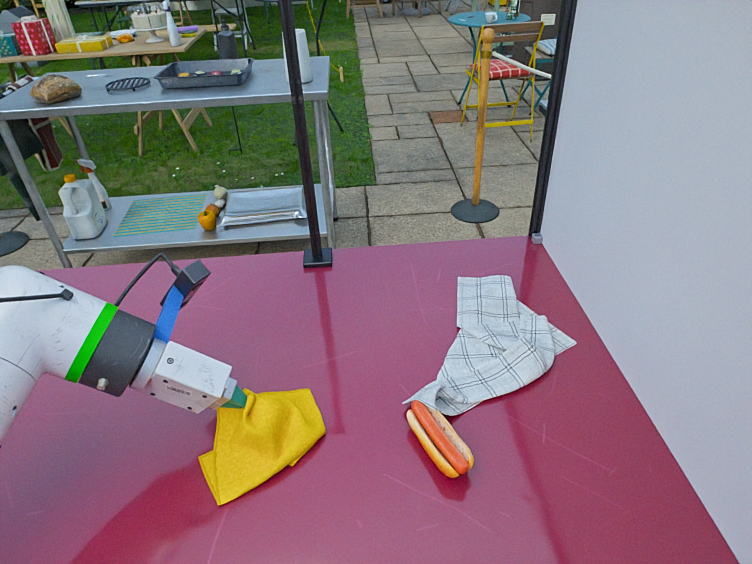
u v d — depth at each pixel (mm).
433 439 702
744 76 523
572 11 888
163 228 2540
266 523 643
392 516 644
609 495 655
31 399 825
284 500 667
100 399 820
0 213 3251
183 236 2471
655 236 703
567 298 980
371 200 3189
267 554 612
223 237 2448
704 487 635
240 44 7121
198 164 3749
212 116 4628
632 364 788
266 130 4275
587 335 895
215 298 1024
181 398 690
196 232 2497
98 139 4267
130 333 631
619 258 805
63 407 809
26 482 703
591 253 901
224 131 4237
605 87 808
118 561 611
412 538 621
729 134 550
